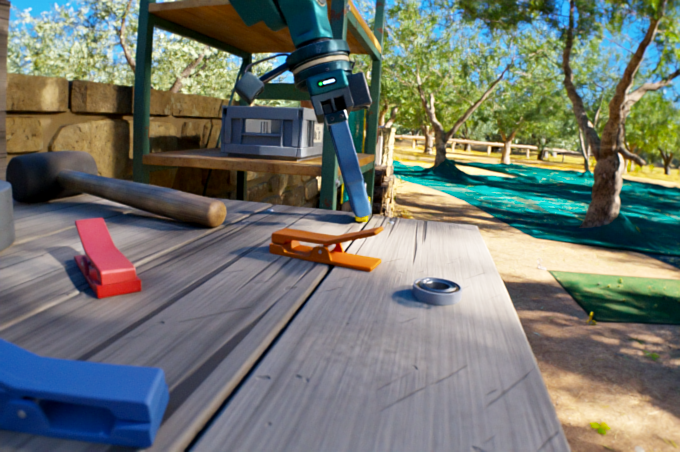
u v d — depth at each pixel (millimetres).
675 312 2335
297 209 509
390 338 203
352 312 231
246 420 135
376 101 1398
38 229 340
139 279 231
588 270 3225
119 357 163
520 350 193
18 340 161
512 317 231
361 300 248
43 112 735
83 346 166
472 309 242
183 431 125
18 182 423
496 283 288
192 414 134
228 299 235
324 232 405
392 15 9387
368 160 1313
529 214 5712
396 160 14715
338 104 444
